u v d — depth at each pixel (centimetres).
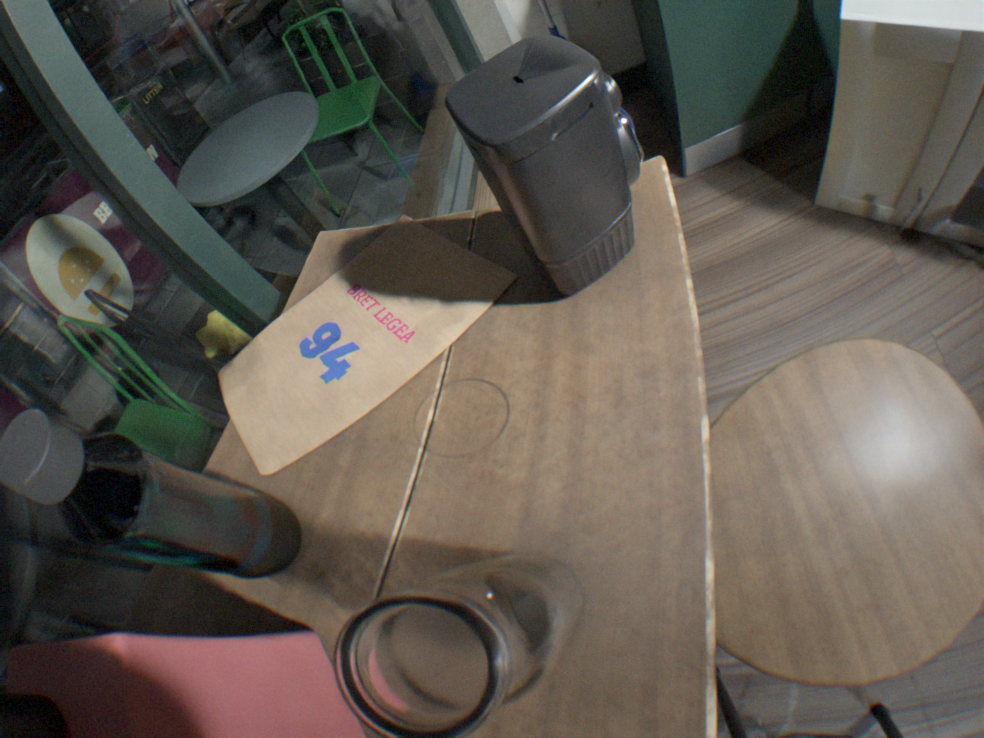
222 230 225.0
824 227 64.0
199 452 58.9
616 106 19.4
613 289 20.8
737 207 94.6
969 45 21.5
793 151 93.0
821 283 52.2
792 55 91.7
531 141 17.4
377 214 193.2
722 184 106.1
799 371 16.3
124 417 71.0
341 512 12.4
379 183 213.7
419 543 9.4
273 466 16.5
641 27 151.4
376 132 186.6
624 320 18.3
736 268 77.7
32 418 8.1
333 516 12.2
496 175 18.8
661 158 27.8
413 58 236.8
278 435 19.3
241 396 23.6
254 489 14.8
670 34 102.4
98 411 111.2
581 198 18.8
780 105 98.4
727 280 76.7
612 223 20.0
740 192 98.1
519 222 19.9
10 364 146.7
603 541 6.2
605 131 18.4
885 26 39.1
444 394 19.4
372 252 35.0
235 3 535.5
